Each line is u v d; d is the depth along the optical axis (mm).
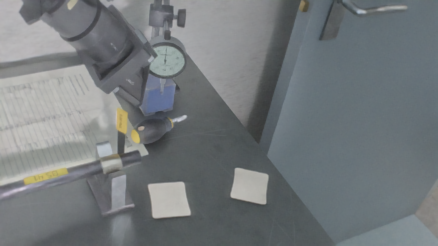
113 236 643
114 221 659
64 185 690
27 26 889
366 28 1060
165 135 791
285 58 1061
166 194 699
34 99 804
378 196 1690
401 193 1764
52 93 821
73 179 622
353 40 1067
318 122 1219
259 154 792
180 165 749
